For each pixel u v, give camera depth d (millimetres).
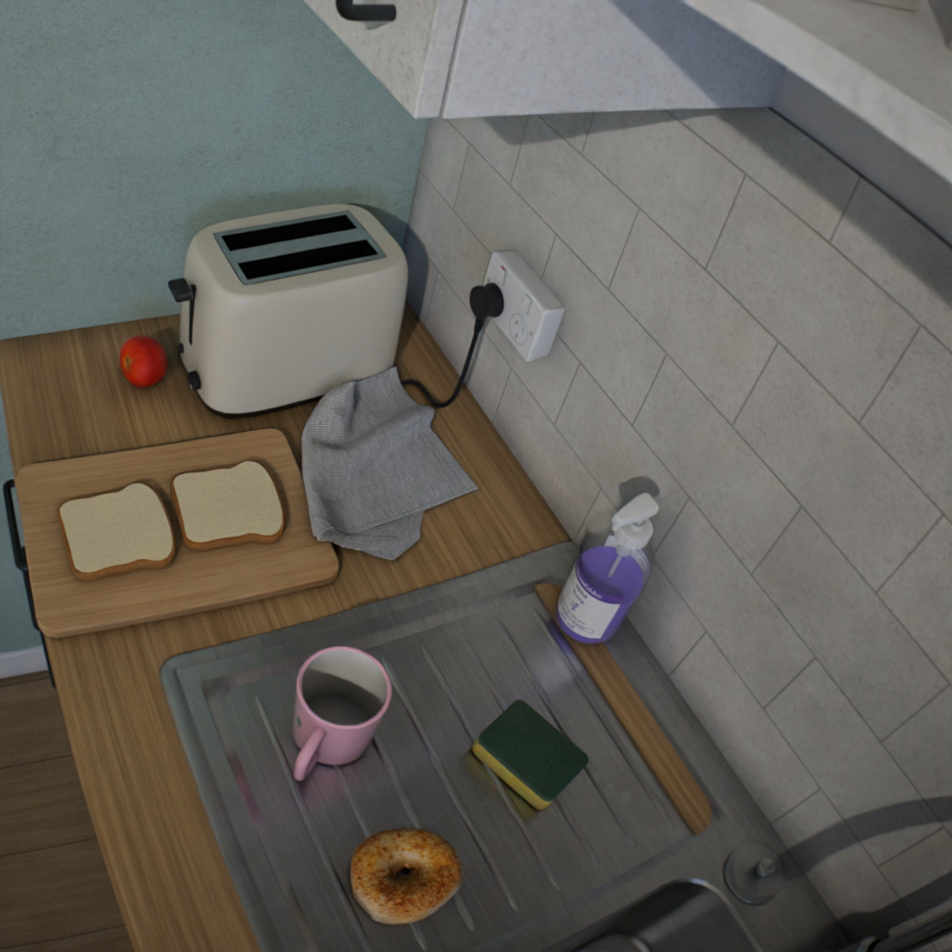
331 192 1170
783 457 675
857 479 604
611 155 838
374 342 1073
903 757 553
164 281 1140
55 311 1091
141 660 763
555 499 997
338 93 1080
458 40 497
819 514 641
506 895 626
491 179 1043
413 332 1235
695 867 652
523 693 805
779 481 681
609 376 882
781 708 682
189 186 1069
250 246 1053
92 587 801
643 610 862
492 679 814
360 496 972
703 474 767
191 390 1071
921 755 537
